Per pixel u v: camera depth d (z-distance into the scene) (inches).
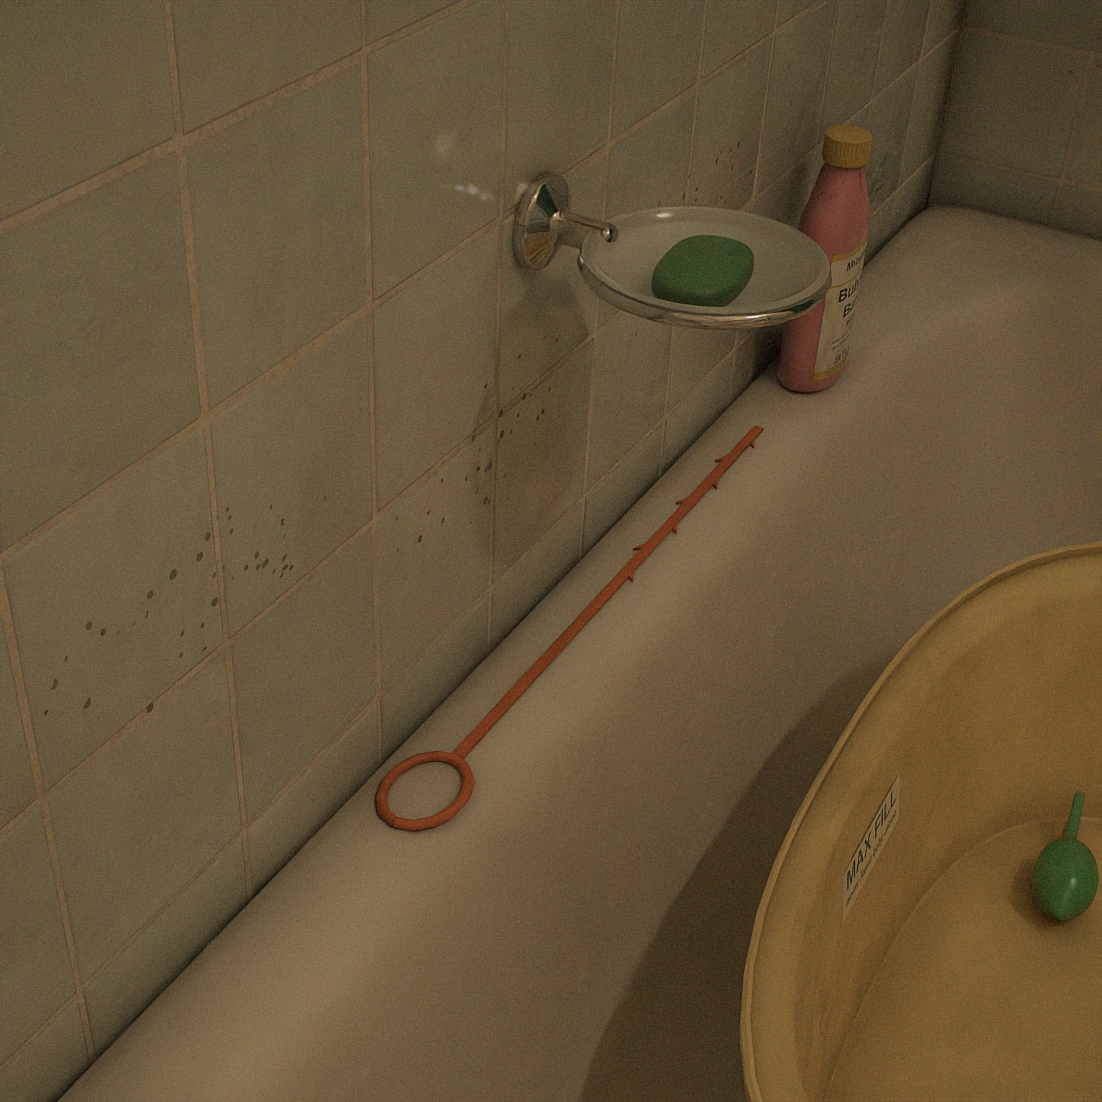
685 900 43.57
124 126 20.94
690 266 30.03
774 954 35.84
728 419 44.85
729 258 30.36
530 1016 36.67
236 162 23.20
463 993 33.32
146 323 22.61
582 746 35.83
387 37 25.51
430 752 33.47
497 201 30.27
